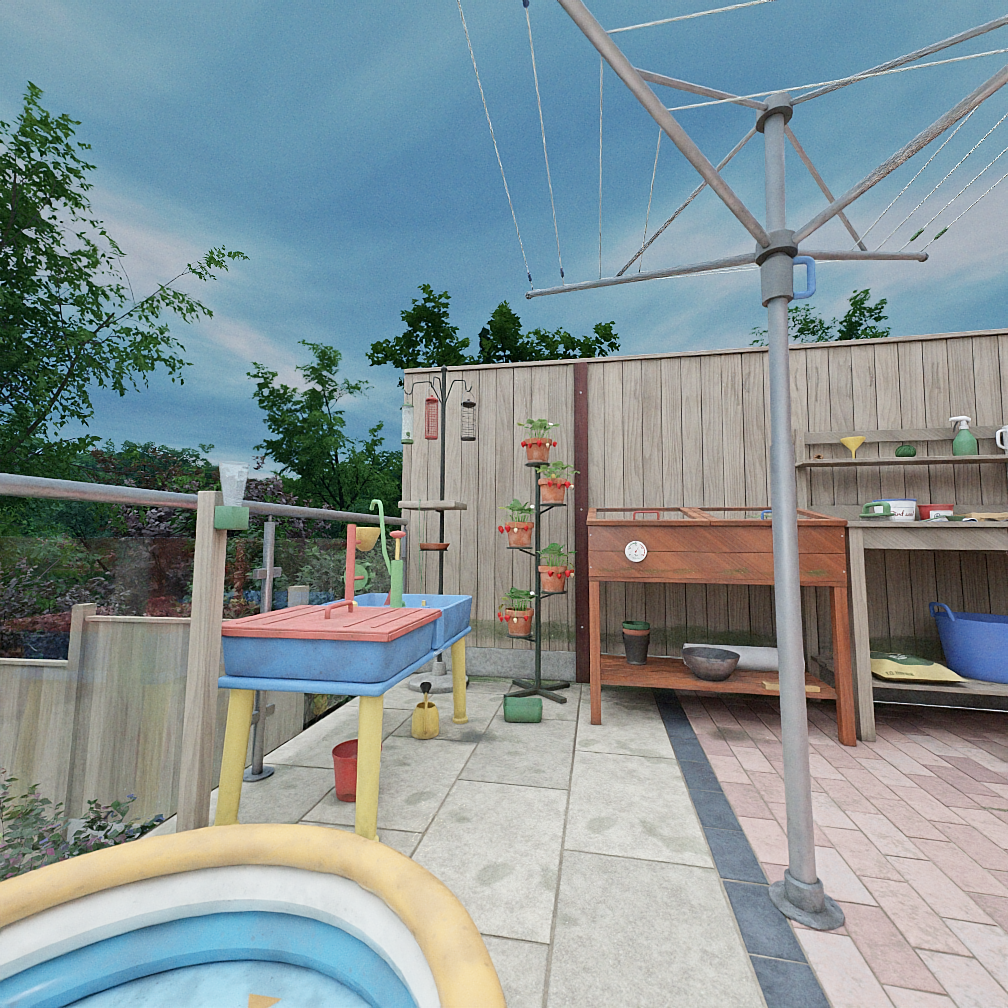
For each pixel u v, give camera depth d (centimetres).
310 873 94.3
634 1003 86.6
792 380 267.7
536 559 259.3
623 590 274.8
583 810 145.4
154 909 91.0
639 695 252.2
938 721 223.9
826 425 263.0
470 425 298.1
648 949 97.5
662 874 118.6
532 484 288.5
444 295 895.8
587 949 97.3
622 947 97.8
